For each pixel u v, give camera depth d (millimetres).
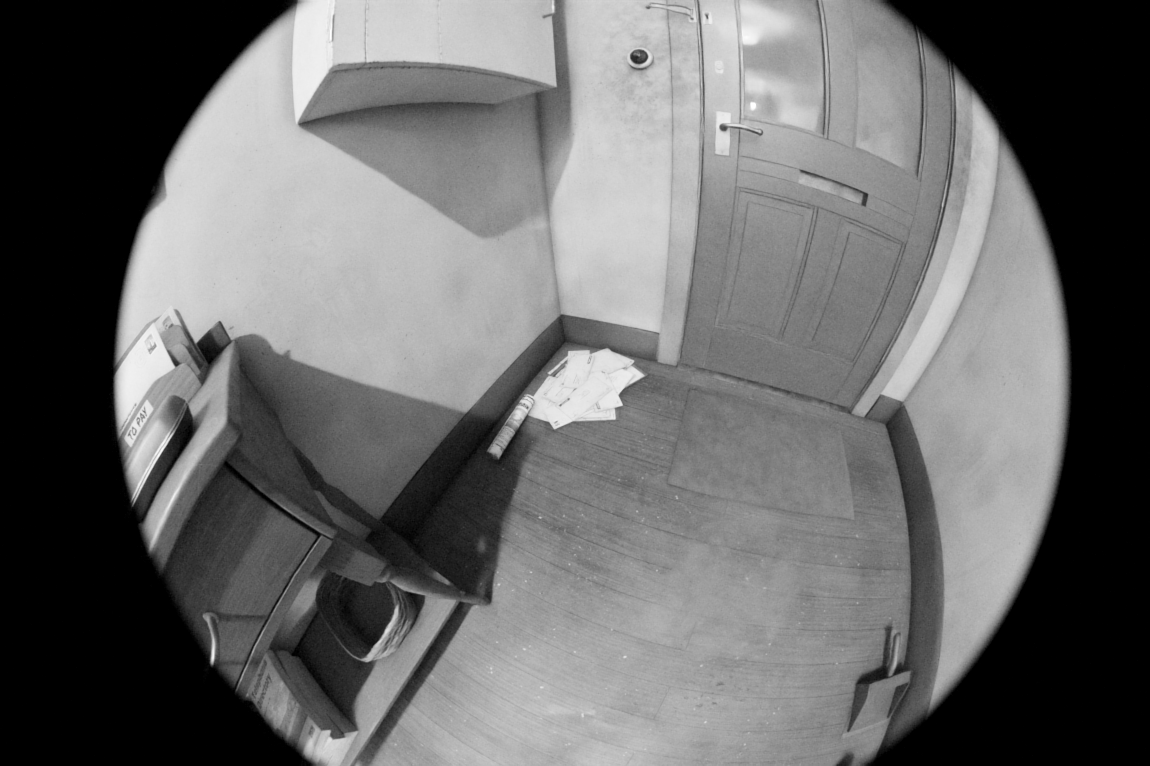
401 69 198
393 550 507
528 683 413
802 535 644
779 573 575
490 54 294
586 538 736
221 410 83
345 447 500
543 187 949
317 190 289
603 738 288
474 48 258
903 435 724
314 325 385
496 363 1015
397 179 446
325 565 176
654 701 365
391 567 284
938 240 376
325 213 328
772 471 828
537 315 1188
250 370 260
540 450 976
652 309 1154
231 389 109
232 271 183
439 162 524
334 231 363
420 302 641
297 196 255
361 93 210
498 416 1072
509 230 870
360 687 210
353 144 306
